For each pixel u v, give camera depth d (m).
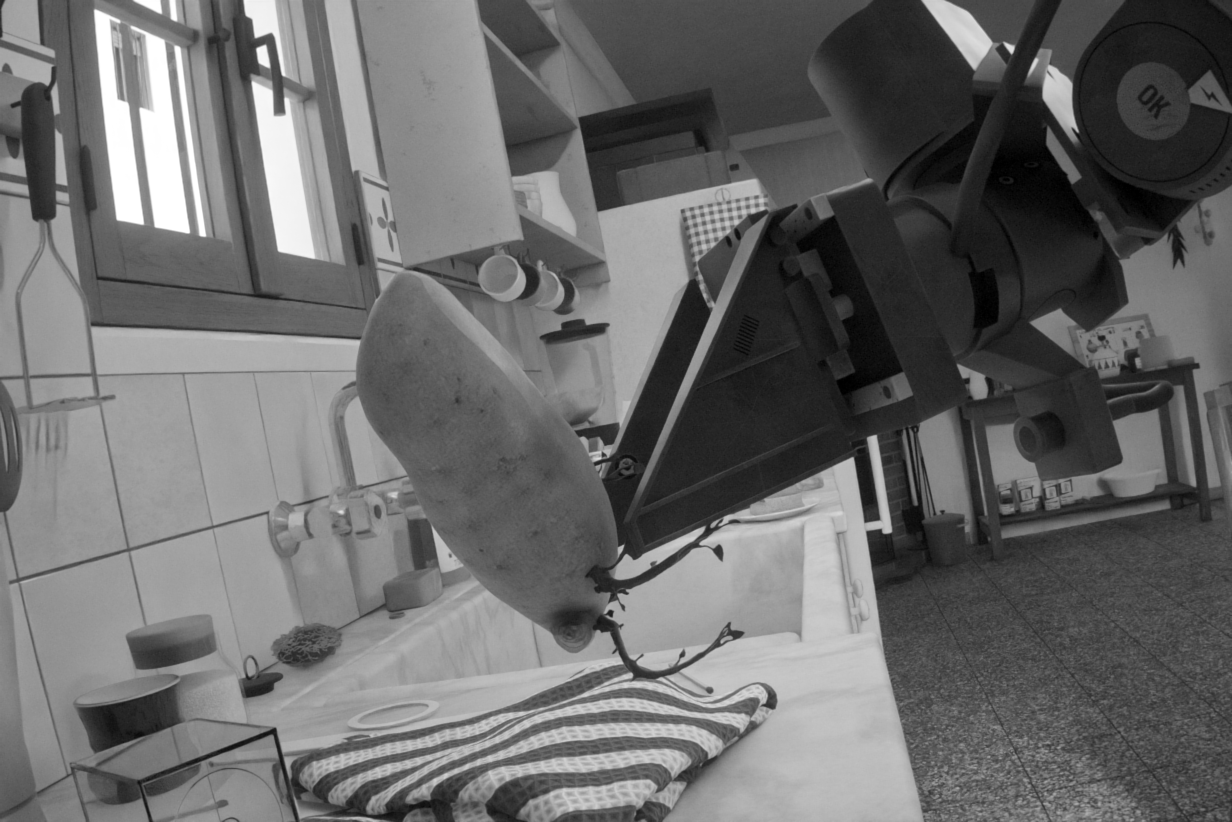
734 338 0.307
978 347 0.346
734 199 2.242
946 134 0.342
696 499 0.302
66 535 0.799
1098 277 0.353
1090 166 0.312
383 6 1.598
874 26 0.352
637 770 0.461
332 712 0.831
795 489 1.493
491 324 2.083
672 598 1.461
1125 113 0.302
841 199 0.296
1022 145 0.346
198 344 1.060
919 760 2.895
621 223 2.343
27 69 0.799
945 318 0.330
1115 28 0.297
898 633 4.344
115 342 0.918
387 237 1.603
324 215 1.462
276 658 1.038
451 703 0.792
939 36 0.335
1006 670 3.511
